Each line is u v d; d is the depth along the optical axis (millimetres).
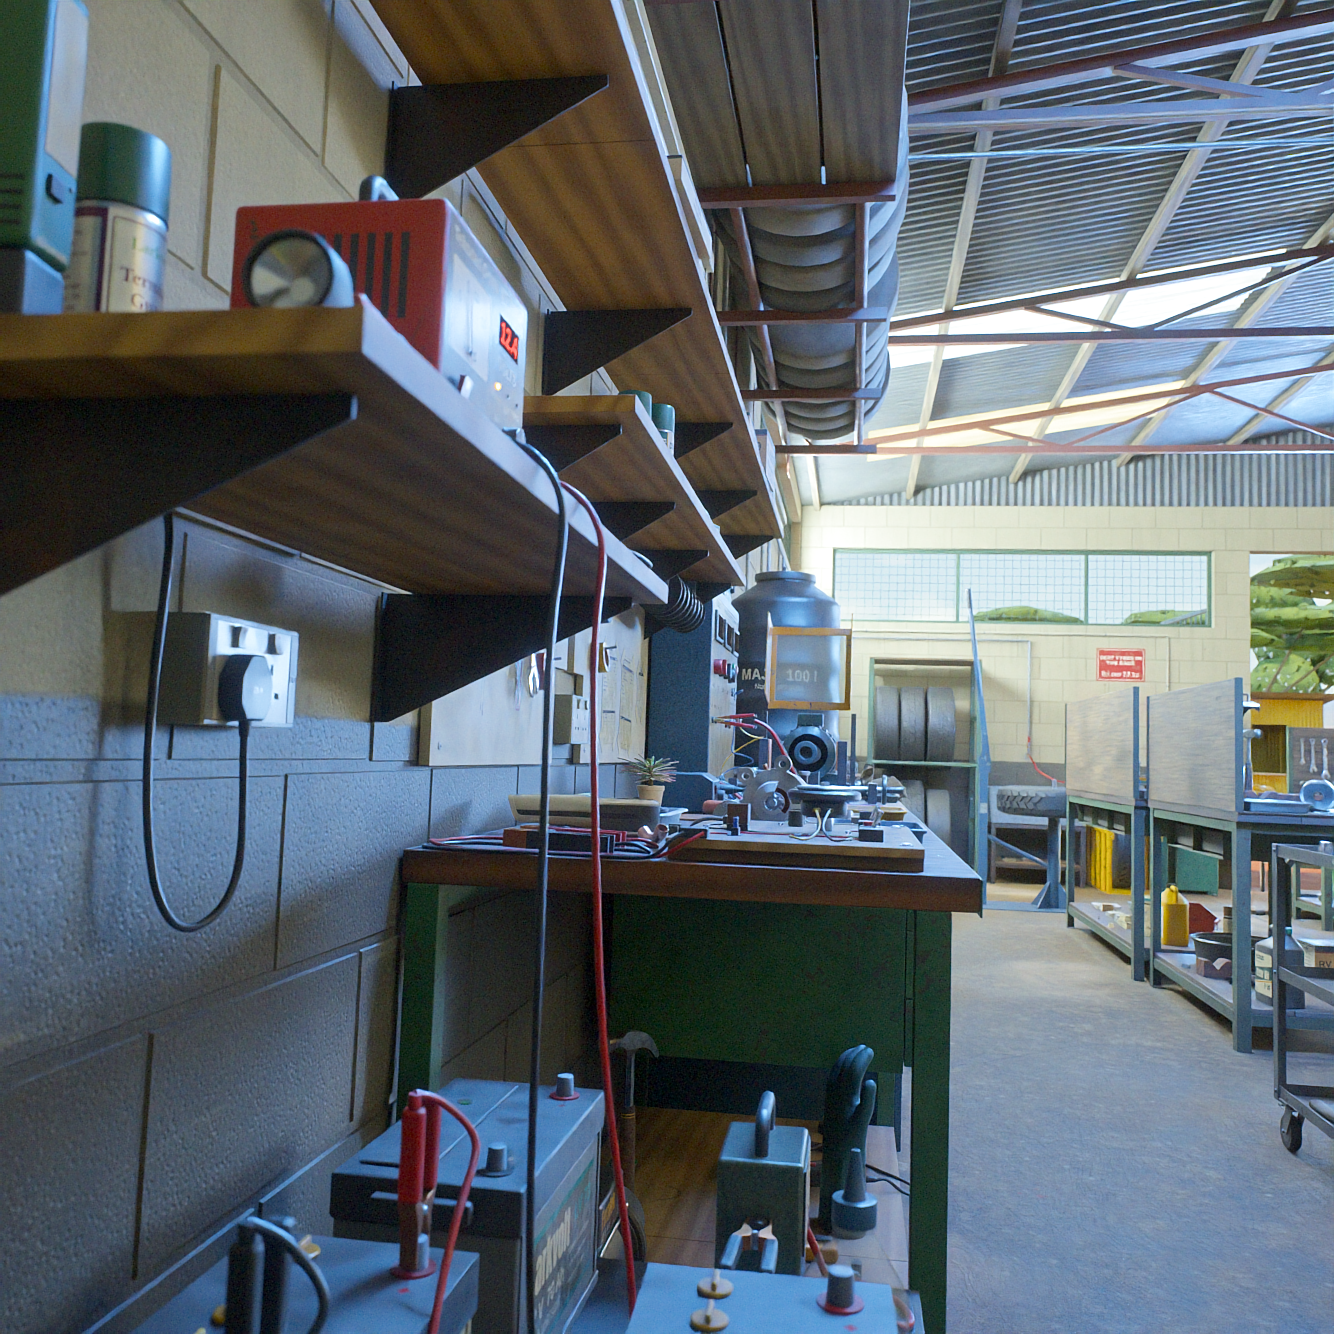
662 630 3052
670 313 1995
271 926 1117
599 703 2429
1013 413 8958
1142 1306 2254
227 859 1030
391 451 691
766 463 3255
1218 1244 2562
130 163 691
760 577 4710
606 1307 1201
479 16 1215
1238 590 10502
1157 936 5596
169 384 574
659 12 2479
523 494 796
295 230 550
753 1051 2329
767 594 4579
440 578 1215
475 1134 834
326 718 1219
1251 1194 2872
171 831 945
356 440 669
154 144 702
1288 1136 3202
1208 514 10597
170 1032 948
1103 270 6332
